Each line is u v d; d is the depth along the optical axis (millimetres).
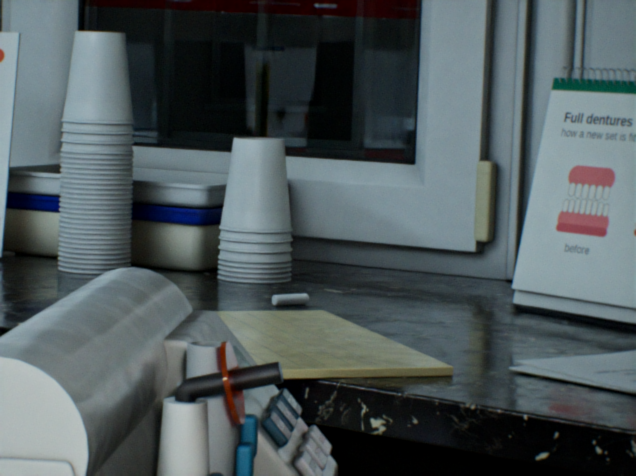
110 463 724
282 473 848
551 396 1401
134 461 766
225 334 930
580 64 2032
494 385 1439
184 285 1977
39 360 677
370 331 1646
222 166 2281
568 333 1725
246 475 741
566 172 1845
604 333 1732
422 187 2139
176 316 901
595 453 1301
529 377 1481
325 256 2231
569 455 1314
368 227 2177
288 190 2229
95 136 2032
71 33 2400
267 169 2010
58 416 667
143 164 2336
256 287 1980
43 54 2403
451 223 2122
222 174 2257
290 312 1748
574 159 1840
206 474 687
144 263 2124
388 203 2162
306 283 2029
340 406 1431
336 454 2051
